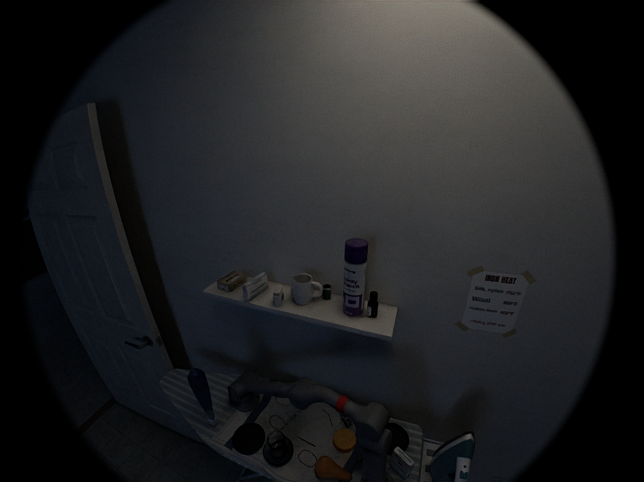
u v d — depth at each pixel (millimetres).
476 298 731
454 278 733
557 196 555
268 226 893
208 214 970
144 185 1038
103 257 1080
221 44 691
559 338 680
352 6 547
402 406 1017
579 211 545
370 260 806
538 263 631
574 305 630
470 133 577
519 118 525
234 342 1242
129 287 1103
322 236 833
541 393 769
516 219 612
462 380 863
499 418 872
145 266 1269
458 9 473
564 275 614
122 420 1738
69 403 1776
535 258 629
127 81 859
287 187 807
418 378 928
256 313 1098
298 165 765
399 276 793
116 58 833
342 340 984
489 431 914
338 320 777
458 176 625
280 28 623
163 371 1334
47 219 1141
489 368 806
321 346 1038
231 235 971
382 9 530
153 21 723
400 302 828
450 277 736
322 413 986
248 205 888
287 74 668
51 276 1362
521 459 917
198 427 922
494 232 645
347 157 705
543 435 830
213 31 681
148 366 1374
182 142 880
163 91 823
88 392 1920
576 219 555
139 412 1780
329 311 817
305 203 807
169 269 1199
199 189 937
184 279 1186
